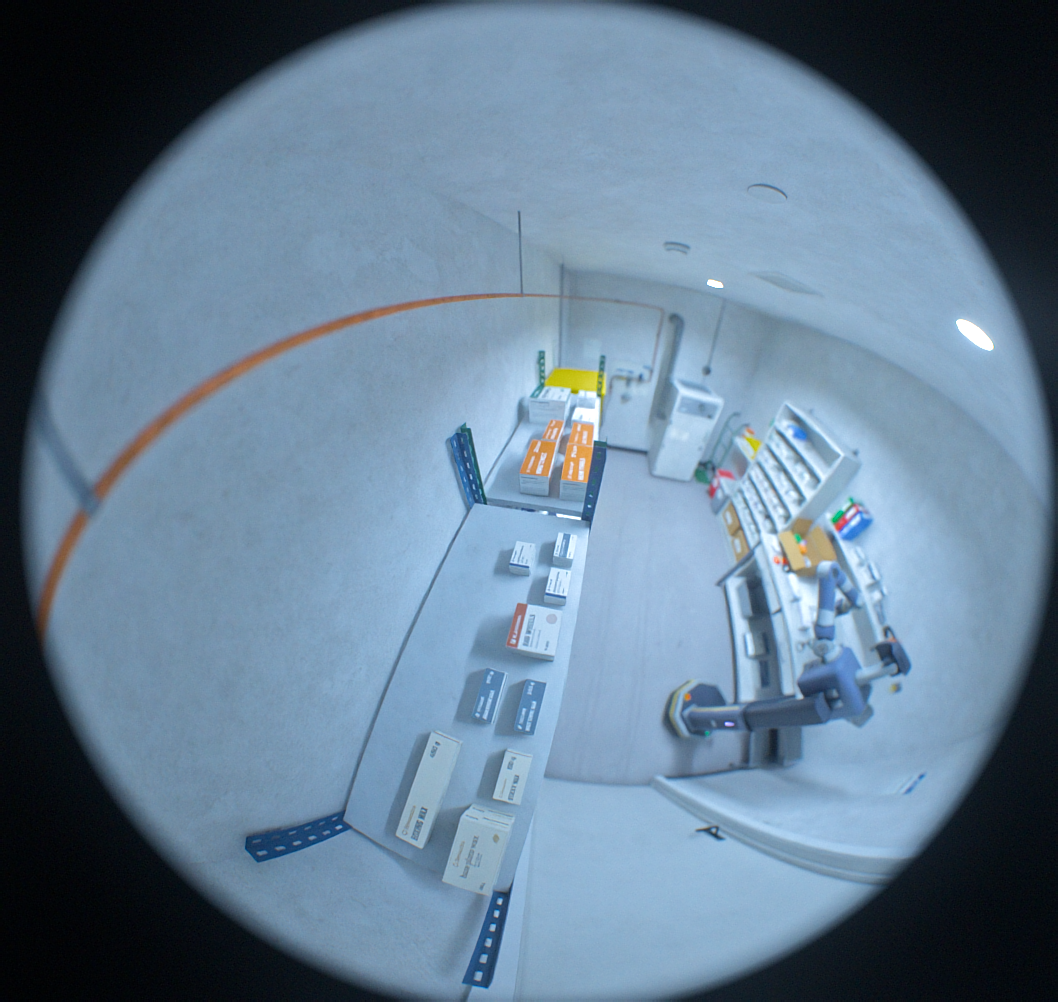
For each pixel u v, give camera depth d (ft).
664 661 5.839
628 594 7.447
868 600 2.124
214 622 0.427
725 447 10.645
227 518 0.539
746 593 5.937
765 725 2.016
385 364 1.310
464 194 1.049
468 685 1.648
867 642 2.001
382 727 1.301
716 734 4.040
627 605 7.187
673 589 7.438
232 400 0.479
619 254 3.397
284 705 0.673
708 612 6.718
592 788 3.390
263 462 0.692
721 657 5.615
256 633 0.633
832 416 3.889
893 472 2.019
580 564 2.454
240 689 0.455
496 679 1.582
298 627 0.894
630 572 8.001
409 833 0.639
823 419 4.267
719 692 4.332
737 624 5.789
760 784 1.849
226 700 0.358
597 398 5.331
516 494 3.160
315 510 1.031
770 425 6.988
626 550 8.625
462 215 1.307
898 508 1.879
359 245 0.712
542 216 1.719
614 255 3.551
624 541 8.902
